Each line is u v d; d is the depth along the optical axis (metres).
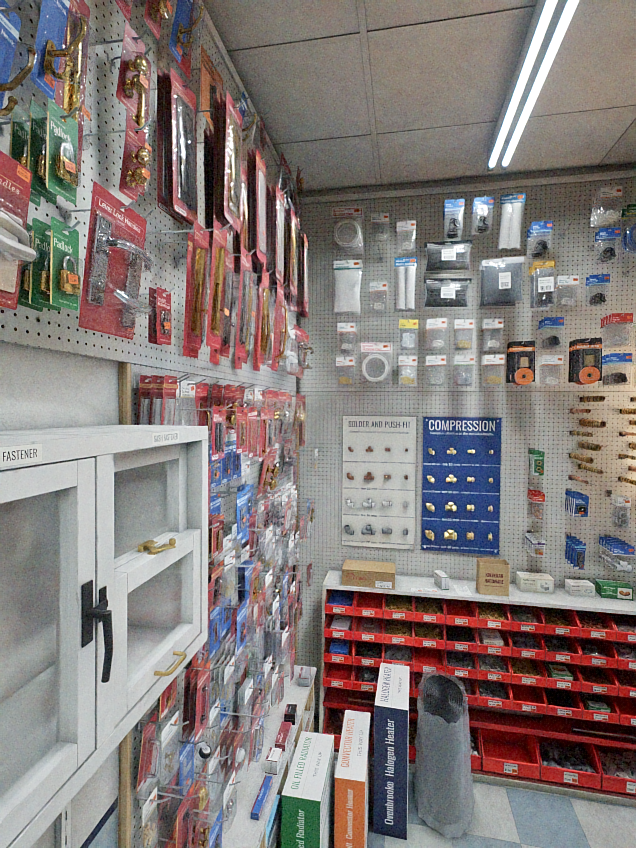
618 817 2.199
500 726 2.375
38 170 0.708
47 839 0.907
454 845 2.043
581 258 2.515
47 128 0.692
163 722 1.155
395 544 2.734
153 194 1.205
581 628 2.307
